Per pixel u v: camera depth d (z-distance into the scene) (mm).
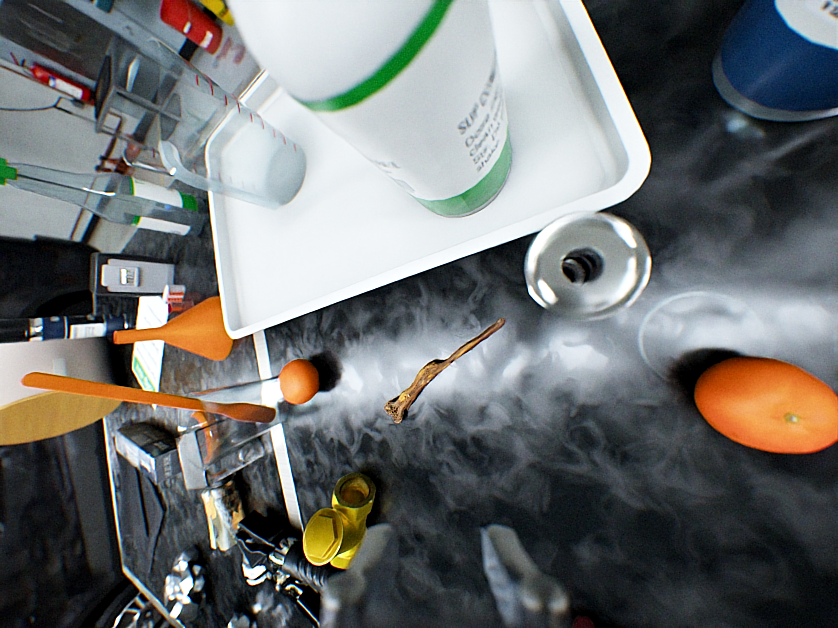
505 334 199
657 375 154
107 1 1675
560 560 178
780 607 125
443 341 223
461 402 216
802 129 122
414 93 83
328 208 283
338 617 53
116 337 306
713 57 138
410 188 159
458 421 217
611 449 165
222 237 368
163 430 548
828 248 118
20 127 2472
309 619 277
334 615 54
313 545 197
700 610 141
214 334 373
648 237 156
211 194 369
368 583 65
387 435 251
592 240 102
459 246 187
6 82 2093
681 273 148
